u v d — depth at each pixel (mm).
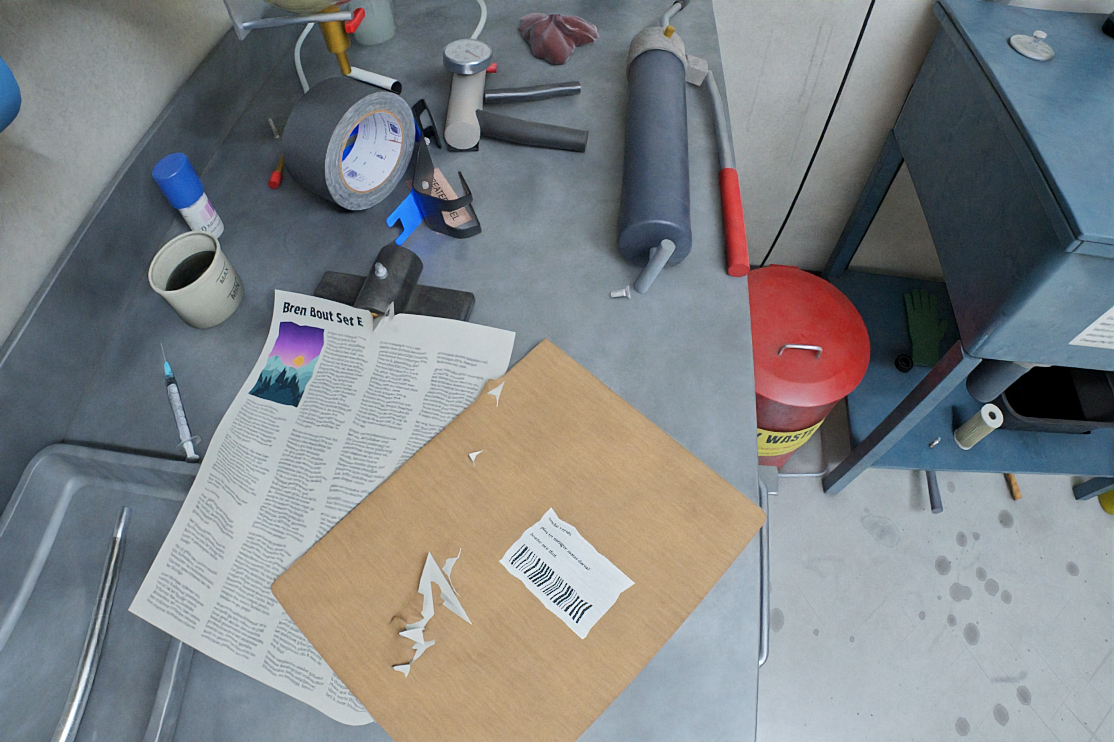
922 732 1033
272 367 475
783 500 1319
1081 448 1165
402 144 557
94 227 460
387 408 456
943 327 1338
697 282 514
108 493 414
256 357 482
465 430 442
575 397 454
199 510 361
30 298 414
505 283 516
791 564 1242
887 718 1054
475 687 349
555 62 685
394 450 438
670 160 509
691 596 377
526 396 455
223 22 612
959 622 1145
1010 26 768
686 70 615
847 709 1072
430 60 703
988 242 737
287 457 435
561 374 464
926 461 1171
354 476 427
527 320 496
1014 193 673
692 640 366
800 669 1123
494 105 648
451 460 429
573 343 484
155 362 482
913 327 1338
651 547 395
